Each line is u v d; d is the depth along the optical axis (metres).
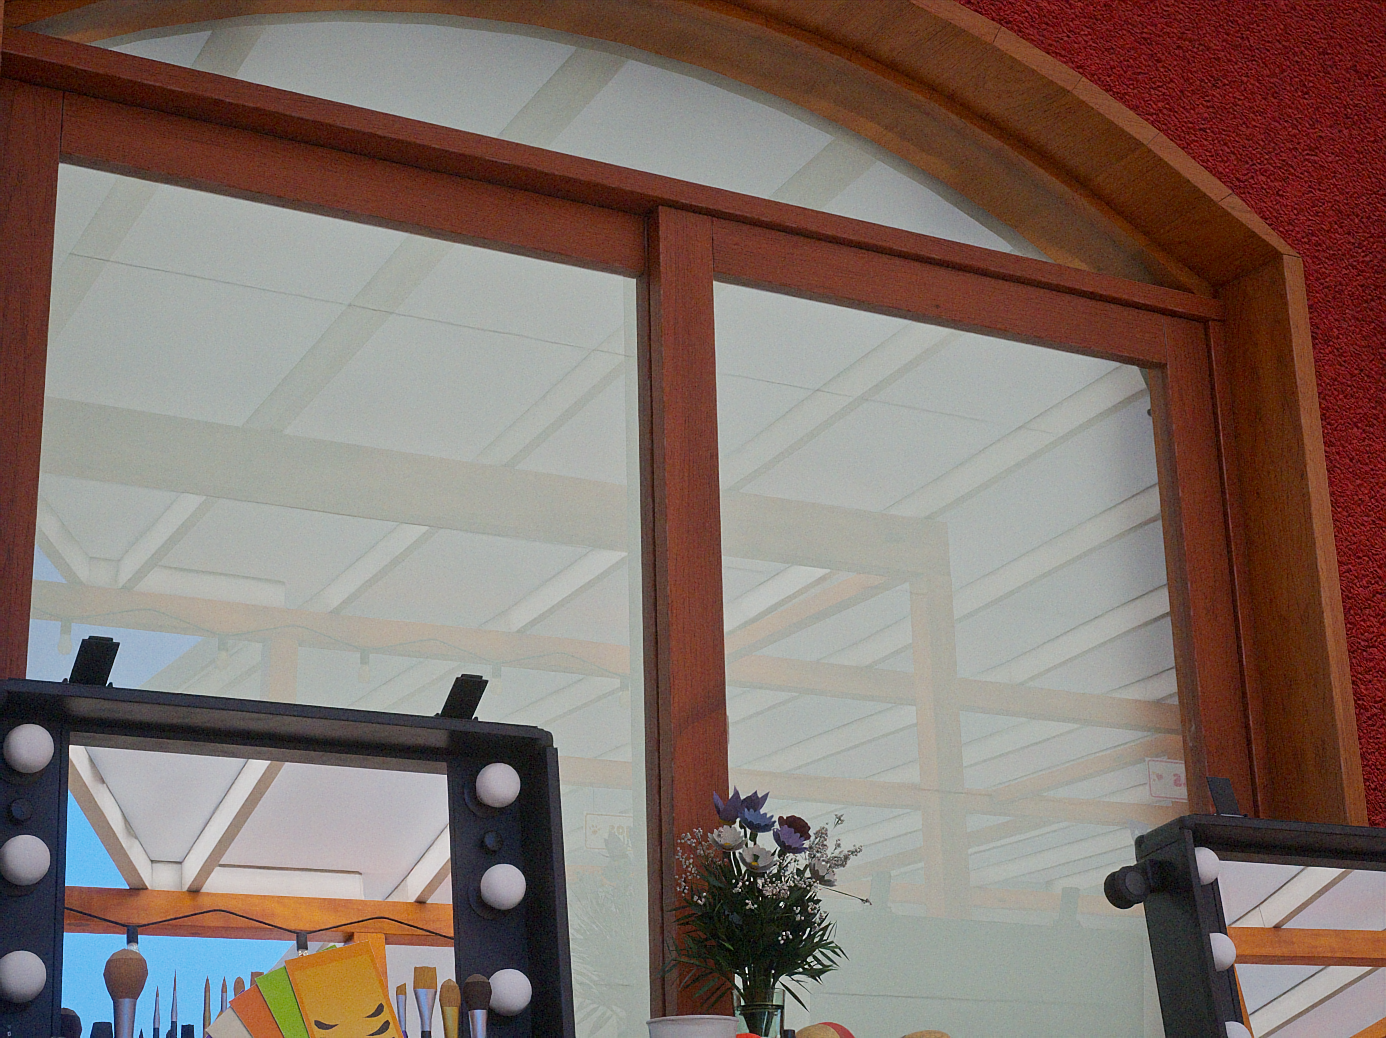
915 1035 1.983
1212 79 3.692
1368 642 3.505
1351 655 3.480
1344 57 3.865
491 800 2.401
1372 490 3.603
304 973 1.831
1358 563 3.543
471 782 2.438
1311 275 3.675
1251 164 3.681
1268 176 3.692
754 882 2.855
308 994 1.823
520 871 2.377
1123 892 2.842
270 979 1.817
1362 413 3.642
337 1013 1.826
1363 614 3.517
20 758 2.175
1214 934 2.846
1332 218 3.738
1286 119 3.751
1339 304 3.688
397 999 2.188
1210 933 2.854
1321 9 3.871
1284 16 3.820
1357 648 3.490
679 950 2.803
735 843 2.864
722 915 2.868
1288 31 3.815
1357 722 3.446
